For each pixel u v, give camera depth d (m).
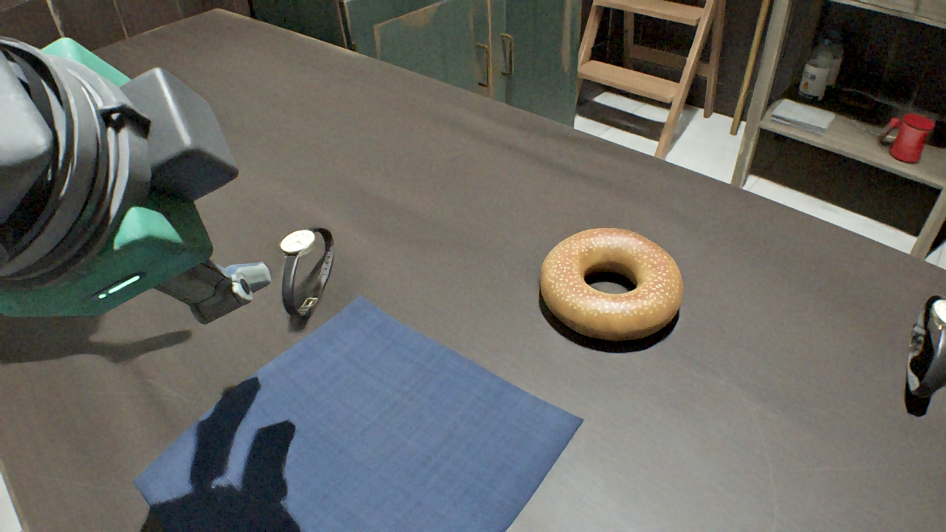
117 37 1.032
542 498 0.310
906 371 0.356
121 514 0.309
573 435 0.340
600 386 0.366
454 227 0.507
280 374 0.386
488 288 0.443
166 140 0.161
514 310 0.423
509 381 0.373
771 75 1.609
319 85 0.773
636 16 2.327
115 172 0.148
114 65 0.911
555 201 0.530
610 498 0.308
